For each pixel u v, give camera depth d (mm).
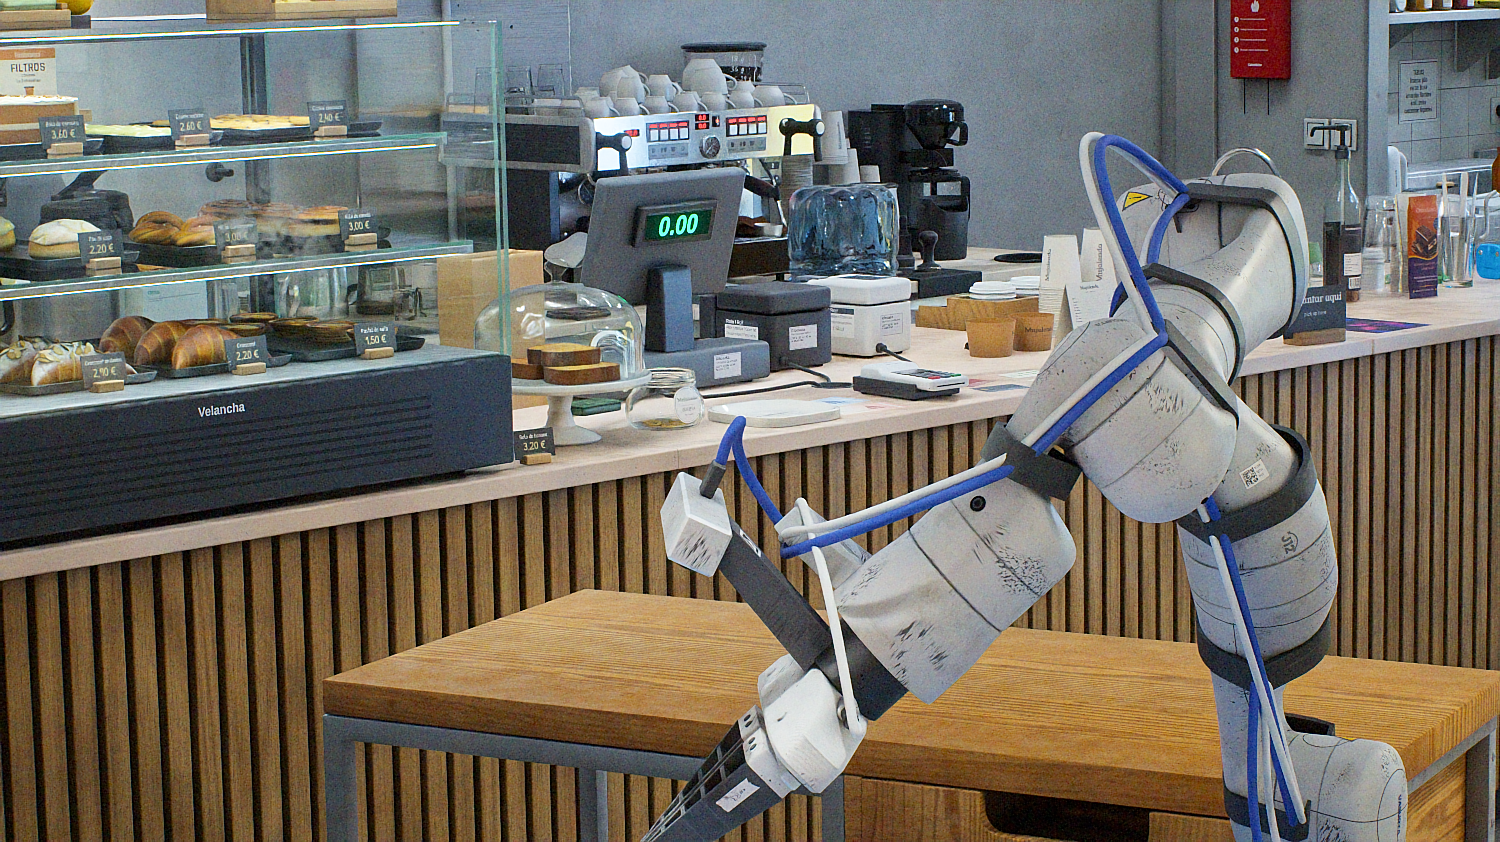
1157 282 1775
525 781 4626
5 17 4043
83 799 4114
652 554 4733
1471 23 10214
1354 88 8842
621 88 7252
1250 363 5582
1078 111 9086
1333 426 5815
